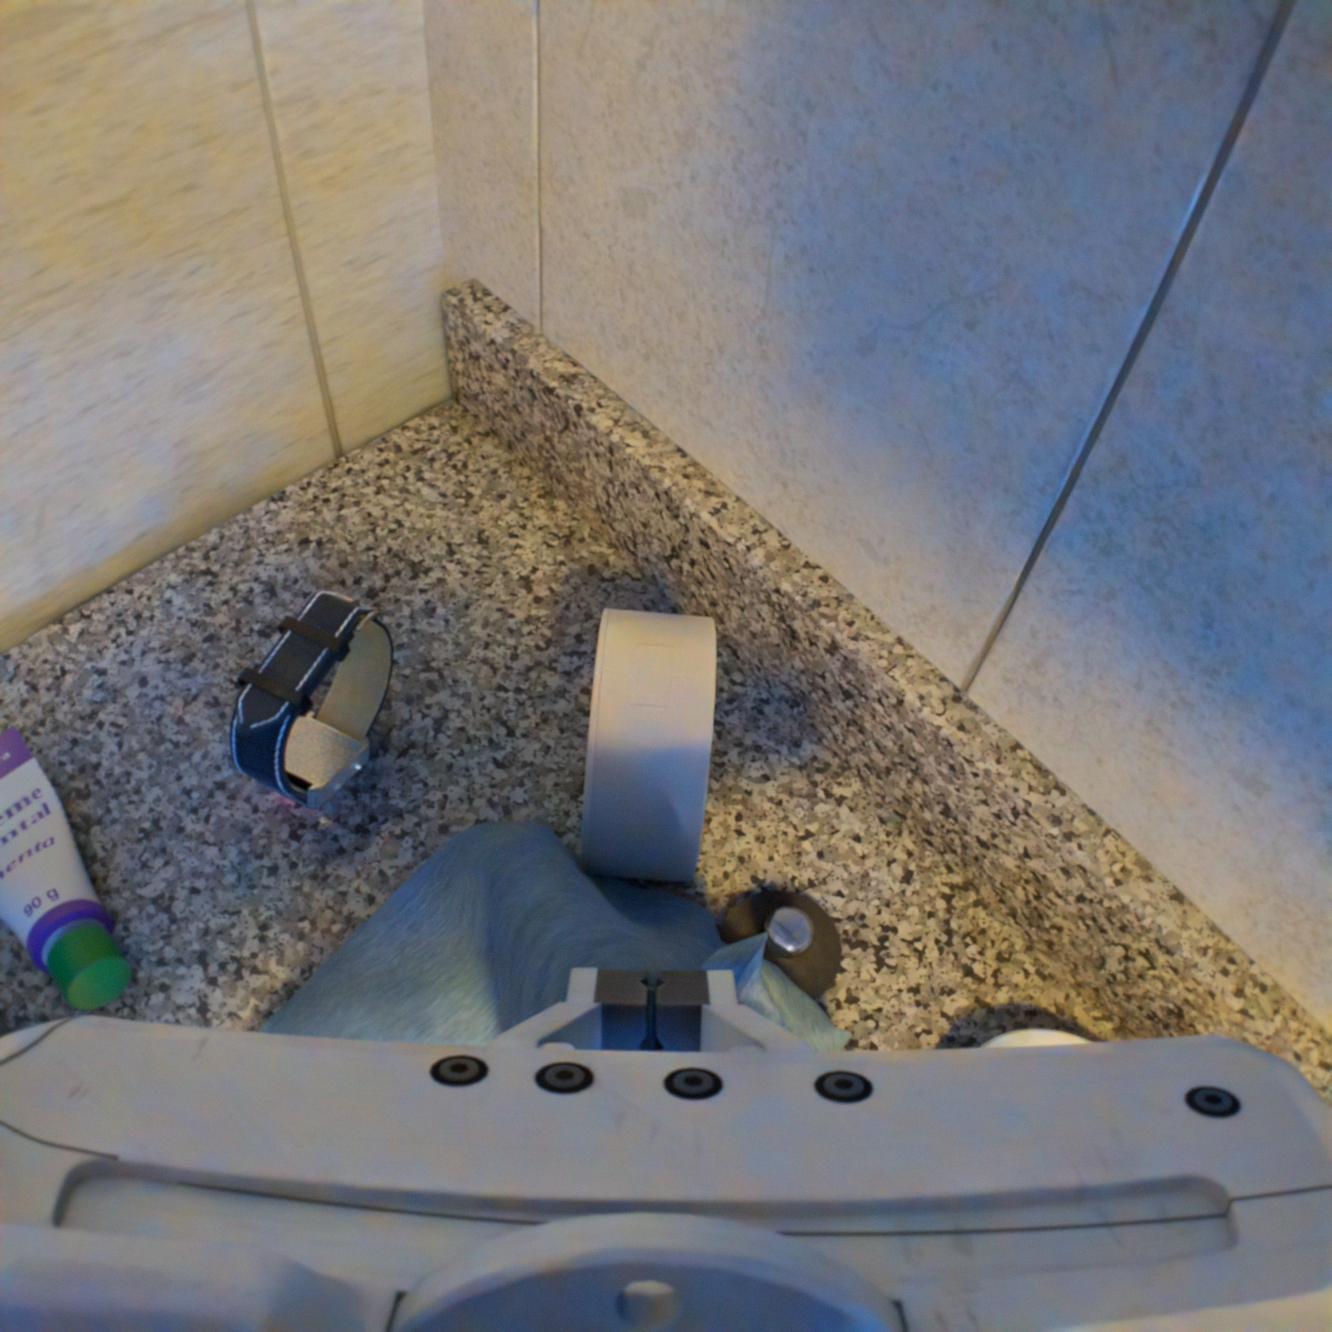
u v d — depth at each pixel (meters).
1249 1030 0.340
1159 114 0.223
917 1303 0.105
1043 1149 0.133
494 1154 0.132
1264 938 0.340
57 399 0.432
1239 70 0.202
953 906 0.431
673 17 0.321
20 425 0.427
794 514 0.426
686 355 0.423
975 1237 0.119
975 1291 0.107
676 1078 0.151
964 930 0.425
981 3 0.240
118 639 0.474
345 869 0.423
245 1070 0.148
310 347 0.515
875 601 0.417
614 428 0.465
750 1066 0.155
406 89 0.446
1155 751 0.339
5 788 0.423
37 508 0.461
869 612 0.420
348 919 0.412
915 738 0.409
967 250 0.291
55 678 0.461
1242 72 0.202
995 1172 0.128
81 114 0.354
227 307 0.464
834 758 0.465
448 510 0.526
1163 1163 0.128
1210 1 0.197
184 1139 0.130
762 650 0.463
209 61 0.375
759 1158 0.133
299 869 0.422
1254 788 0.312
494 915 0.330
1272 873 0.323
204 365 0.477
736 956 0.226
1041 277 0.277
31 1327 0.089
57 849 0.395
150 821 0.427
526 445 0.530
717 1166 0.131
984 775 0.387
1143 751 0.344
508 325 0.499
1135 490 0.292
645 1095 0.147
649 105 0.355
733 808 0.449
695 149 0.351
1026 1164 0.130
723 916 0.423
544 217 0.443
